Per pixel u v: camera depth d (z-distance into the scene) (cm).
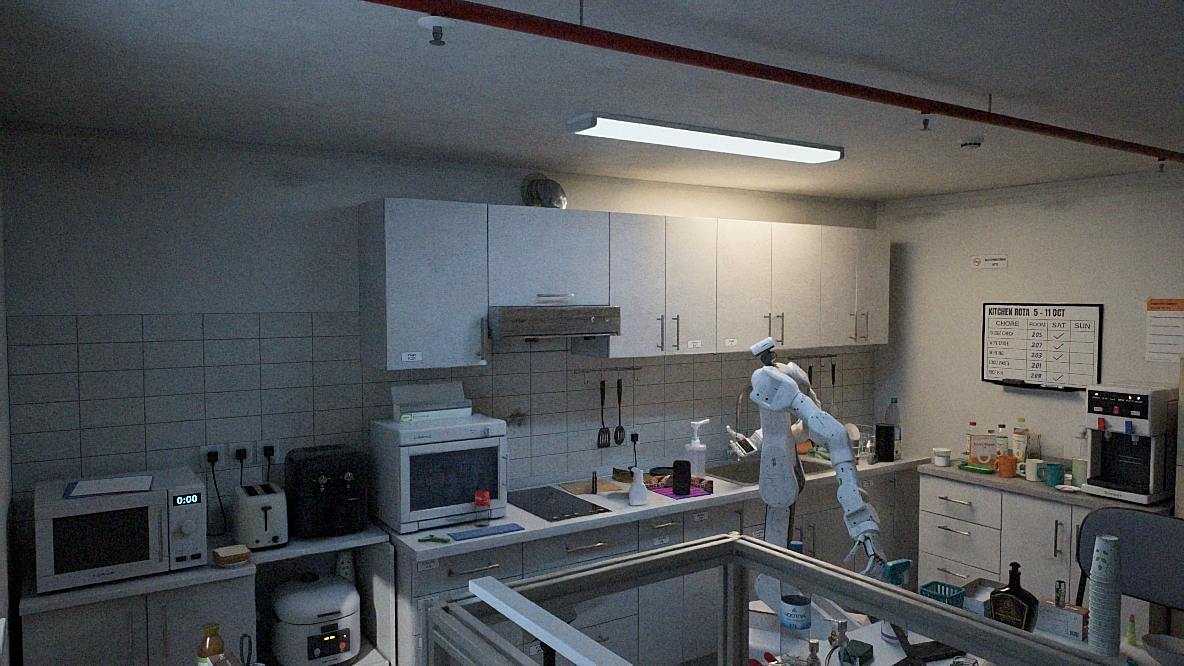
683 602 362.6
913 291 492.9
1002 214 445.3
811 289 435.8
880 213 510.2
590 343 378.3
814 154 312.6
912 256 492.9
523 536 311.8
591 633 335.9
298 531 299.4
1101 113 260.2
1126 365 395.4
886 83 222.8
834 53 194.8
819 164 363.4
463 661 101.9
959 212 466.4
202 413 305.3
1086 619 243.0
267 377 317.5
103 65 204.9
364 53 194.7
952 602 255.7
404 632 300.9
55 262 278.5
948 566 419.1
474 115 262.8
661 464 424.7
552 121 272.0
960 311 467.6
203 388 305.2
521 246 338.9
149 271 294.1
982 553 403.3
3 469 239.1
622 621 344.4
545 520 327.2
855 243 453.7
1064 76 215.6
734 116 264.4
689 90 230.4
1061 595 246.6
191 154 300.0
